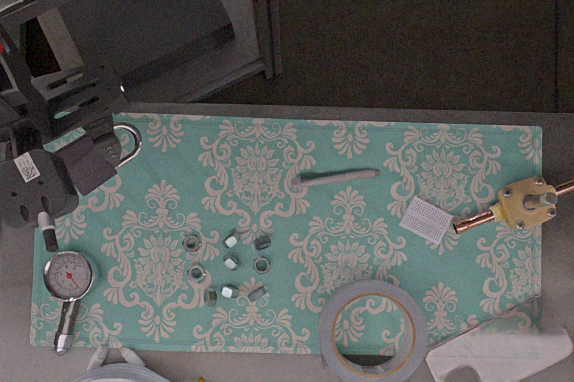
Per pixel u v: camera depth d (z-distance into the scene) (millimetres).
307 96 1600
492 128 686
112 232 681
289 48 1606
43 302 677
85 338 675
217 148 686
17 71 434
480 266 678
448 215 671
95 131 516
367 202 682
